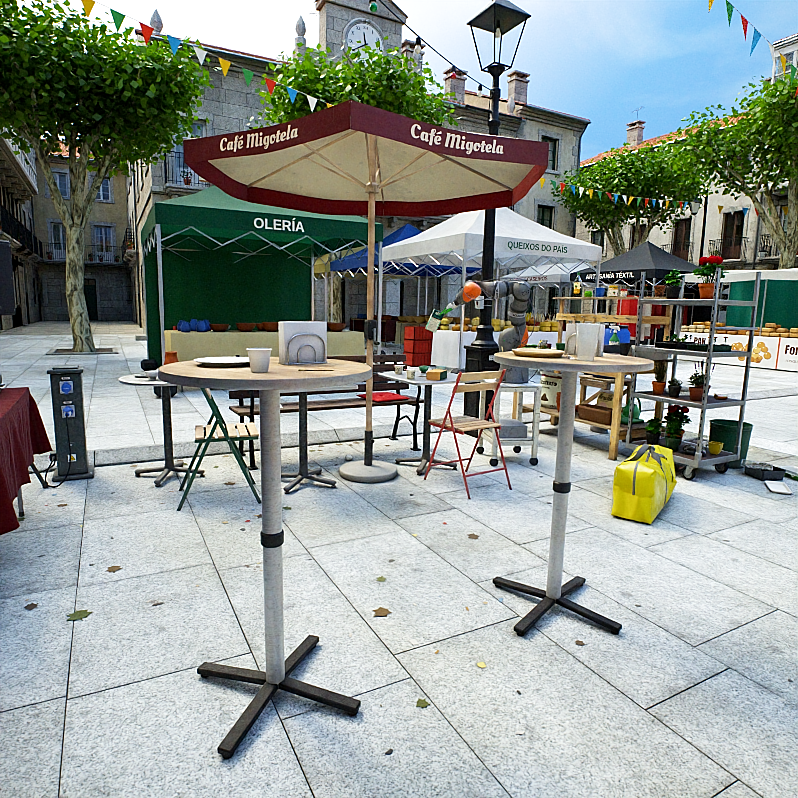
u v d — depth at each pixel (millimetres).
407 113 13149
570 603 2266
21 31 9446
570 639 2100
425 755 1534
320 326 1697
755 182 17132
